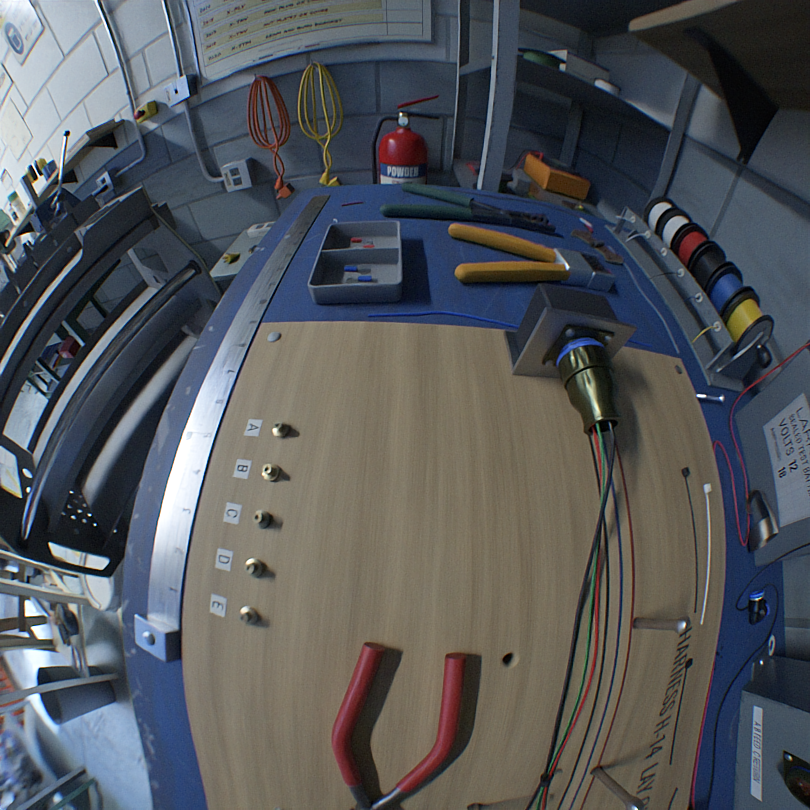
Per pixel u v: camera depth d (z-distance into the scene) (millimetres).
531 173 583
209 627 93
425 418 148
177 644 95
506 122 281
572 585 101
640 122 216
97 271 269
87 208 321
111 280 1055
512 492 127
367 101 533
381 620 100
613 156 391
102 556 384
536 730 61
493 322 206
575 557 108
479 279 224
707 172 133
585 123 428
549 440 139
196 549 113
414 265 245
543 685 77
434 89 483
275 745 60
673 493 116
